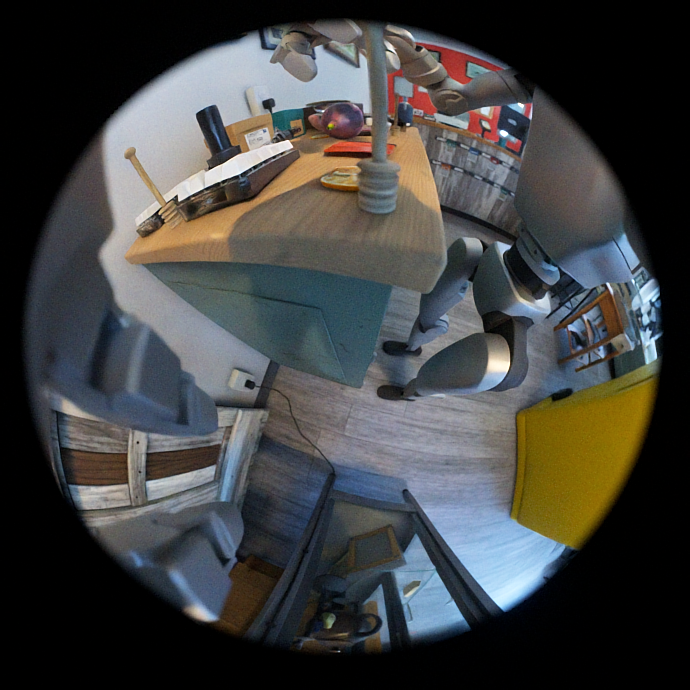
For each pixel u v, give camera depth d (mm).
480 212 1176
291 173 114
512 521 398
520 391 758
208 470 425
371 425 804
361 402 849
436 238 69
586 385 606
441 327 548
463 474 645
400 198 84
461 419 763
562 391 576
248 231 81
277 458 763
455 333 938
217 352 492
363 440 779
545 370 768
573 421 287
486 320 232
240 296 194
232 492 512
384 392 834
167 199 114
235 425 549
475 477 623
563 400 506
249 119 133
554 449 350
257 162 88
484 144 558
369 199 70
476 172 838
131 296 191
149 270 204
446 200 1246
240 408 599
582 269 61
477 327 939
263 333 336
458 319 968
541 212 80
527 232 127
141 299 217
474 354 226
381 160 54
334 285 131
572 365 720
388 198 69
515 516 381
